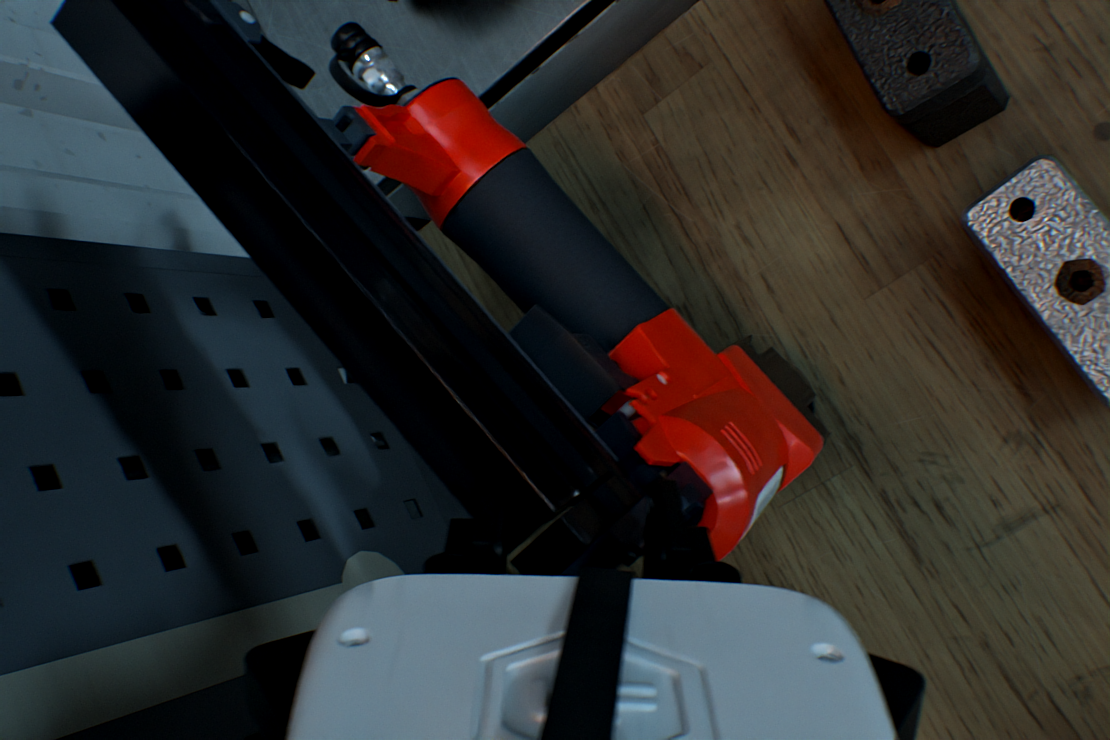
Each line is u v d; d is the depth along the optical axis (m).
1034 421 0.478
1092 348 0.393
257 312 0.543
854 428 0.516
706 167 0.549
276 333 0.546
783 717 0.181
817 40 0.521
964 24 0.435
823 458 0.523
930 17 0.418
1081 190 0.395
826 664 0.196
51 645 0.365
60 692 0.358
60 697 0.357
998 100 0.462
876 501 0.511
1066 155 0.471
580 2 0.648
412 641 0.199
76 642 0.372
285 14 0.757
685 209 0.554
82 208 0.575
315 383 0.548
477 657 0.194
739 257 0.541
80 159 0.606
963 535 0.493
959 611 0.494
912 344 0.502
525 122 0.740
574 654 0.188
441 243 0.626
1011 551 0.484
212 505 0.452
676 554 0.257
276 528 0.473
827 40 0.519
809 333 0.525
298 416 0.524
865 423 0.513
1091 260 0.393
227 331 0.518
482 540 0.258
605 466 0.327
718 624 0.206
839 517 0.520
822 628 0.207
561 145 0.588
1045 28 0.474
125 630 0.389
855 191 0.514
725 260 0.545
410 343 0.300
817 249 0.523
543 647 0.197
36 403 0.413
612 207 0.574
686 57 0.553
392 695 0.185
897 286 0.505
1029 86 0.477
